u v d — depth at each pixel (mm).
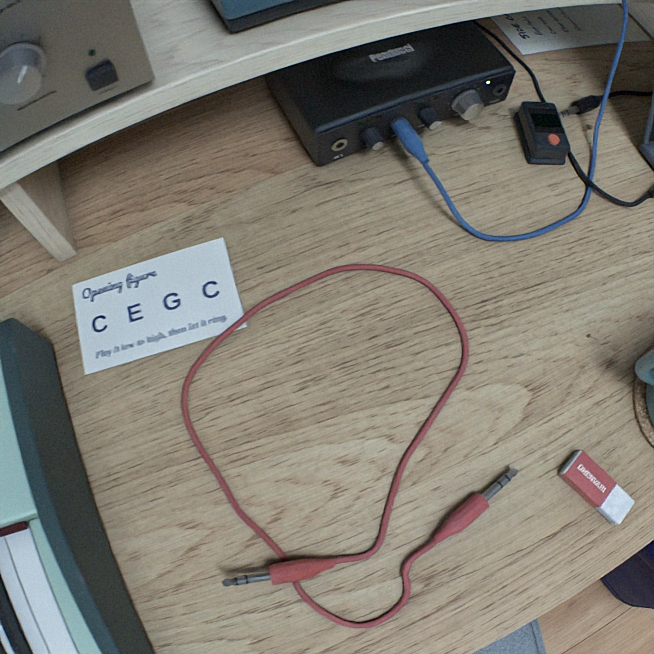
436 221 432
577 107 462
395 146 454
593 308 410
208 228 430
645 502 362
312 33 310
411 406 387
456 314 404
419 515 364
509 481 363
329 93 411
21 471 302
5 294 413
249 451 377
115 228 431
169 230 429
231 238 427
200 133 459
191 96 315
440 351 399
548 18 515
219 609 343
